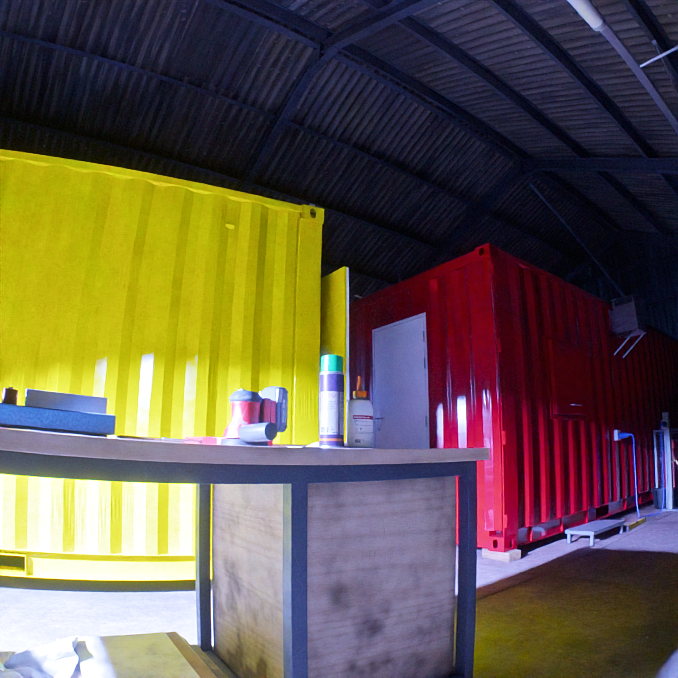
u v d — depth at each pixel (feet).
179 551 8.442
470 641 4.293
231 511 4.757
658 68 13.623
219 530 4.982
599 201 31.710
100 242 8.873
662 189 24.664
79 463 2.651
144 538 8.095
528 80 18.373
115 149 21.202
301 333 10.517
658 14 10.727
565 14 12.911
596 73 15.839
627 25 12.030
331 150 24.840
